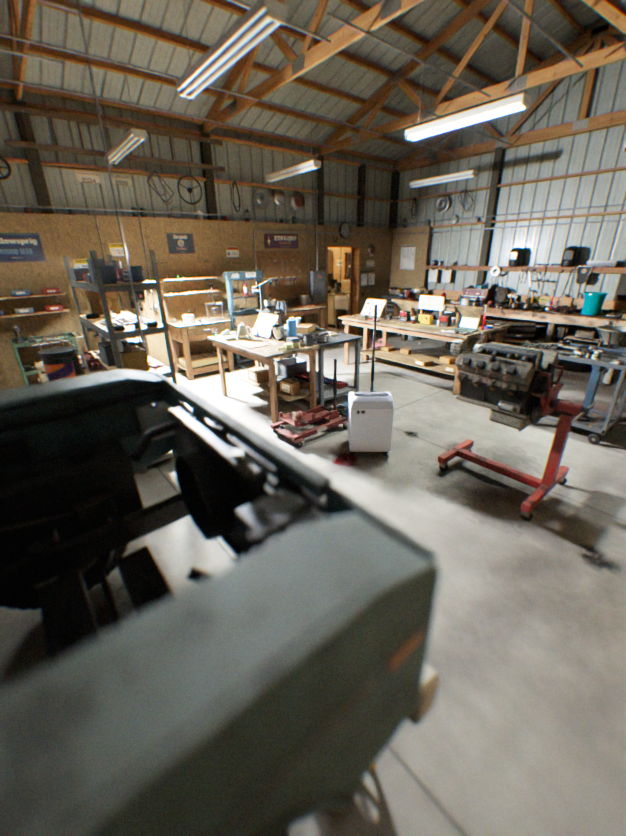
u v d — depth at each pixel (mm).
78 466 1697
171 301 5943
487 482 3110
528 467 3313
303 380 5308
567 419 2544
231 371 6380
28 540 1624
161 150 5324
